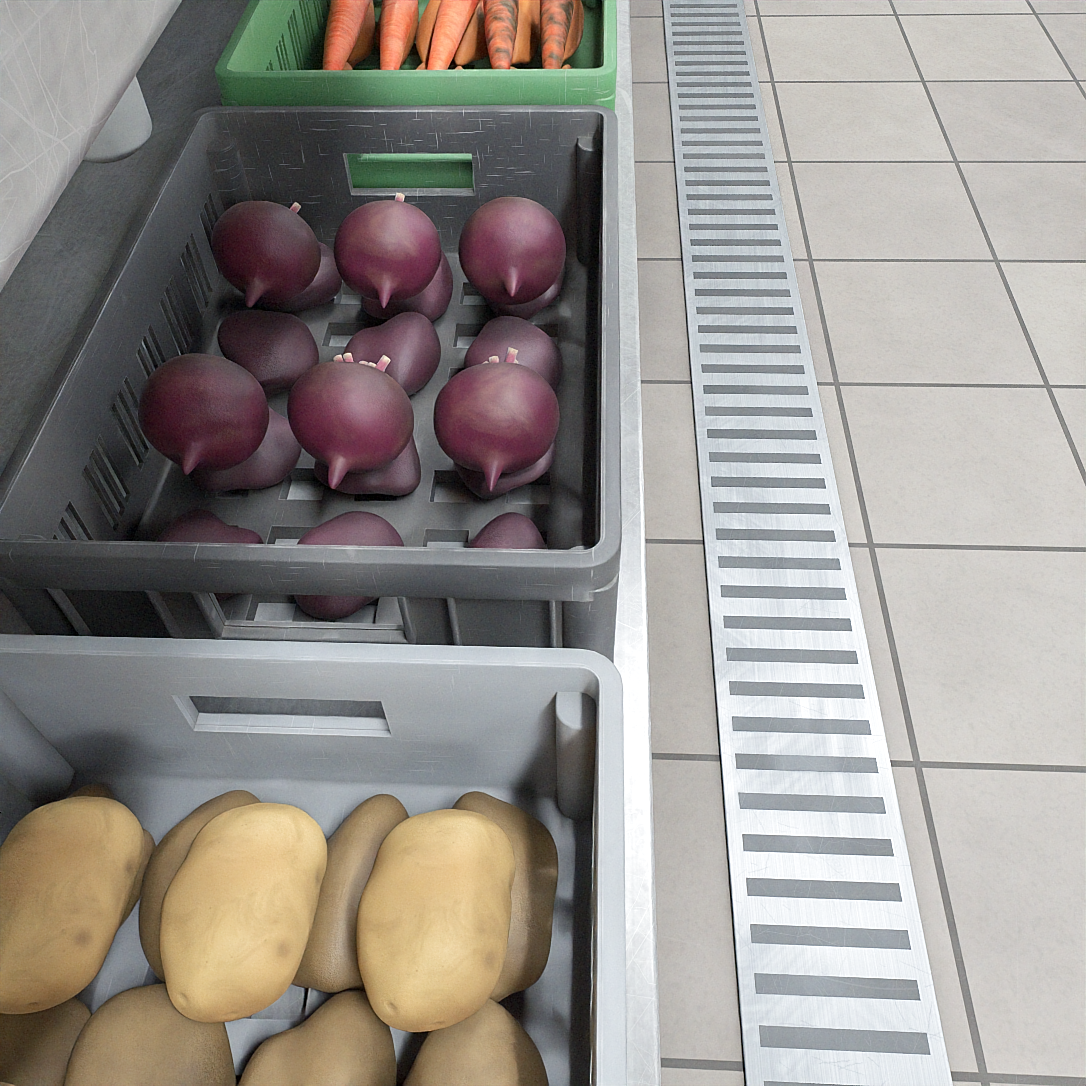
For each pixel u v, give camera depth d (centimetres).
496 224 59.2
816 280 105.4
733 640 76.7
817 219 112.5
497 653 38.9
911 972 61.1
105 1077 36.2
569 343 67.8
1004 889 64.6
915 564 81.4
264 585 43.7
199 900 35.8
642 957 43.5
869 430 91.2
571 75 68.5
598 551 42.0
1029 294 102.9
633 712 51.1
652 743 71.9
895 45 138.2
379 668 39.1
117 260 56.2
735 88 131.1
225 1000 34.7
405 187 76.6
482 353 61.7
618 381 48.7
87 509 52.0
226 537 53.3
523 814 43.8
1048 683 74.0
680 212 113.4
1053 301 102.1
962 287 104.0
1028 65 133.6
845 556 81.6
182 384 50.7
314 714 51.6
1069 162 118.4
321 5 94.7
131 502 57.0
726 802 68.4
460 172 75.4
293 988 43.1
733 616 78.1
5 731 42.5
